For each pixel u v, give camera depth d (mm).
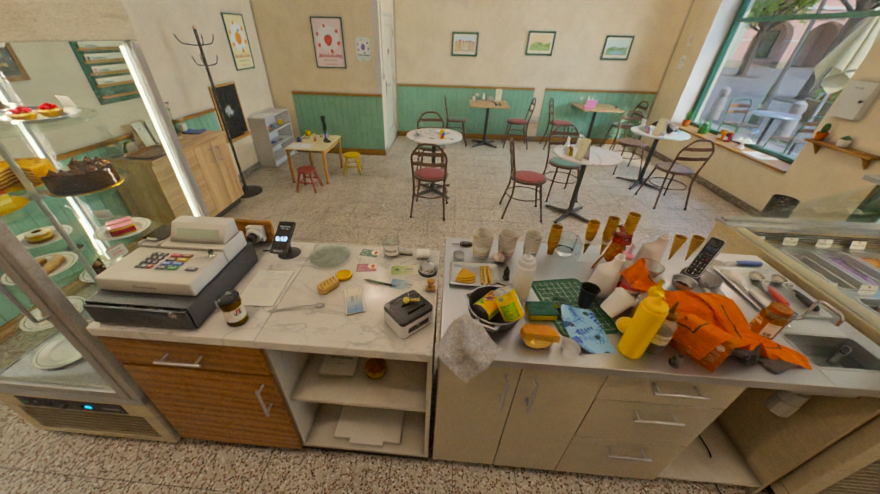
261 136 4624
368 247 1524
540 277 1359
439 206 3886
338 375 1411
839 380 971
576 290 1289
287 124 5123
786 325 1145
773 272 1396
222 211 3581
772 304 1066
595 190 4382
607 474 1432
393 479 1500
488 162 5263
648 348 1031
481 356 1012
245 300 1204
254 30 4545
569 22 5287
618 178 4762
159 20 3086
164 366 1214
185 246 1209
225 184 3503
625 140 4853
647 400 1103
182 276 1081
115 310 1045
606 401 1125
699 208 3974
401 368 1456
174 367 1212
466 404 1207
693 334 994
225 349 1108
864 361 1072
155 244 1220
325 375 1415
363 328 1106
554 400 1147
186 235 1227
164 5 3129
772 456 1385
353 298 1223
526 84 5844
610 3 5109
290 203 3878
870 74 2827
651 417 1158
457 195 4161
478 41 5535
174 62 3279
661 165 3923
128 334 1087
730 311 1205
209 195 3276
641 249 1367
